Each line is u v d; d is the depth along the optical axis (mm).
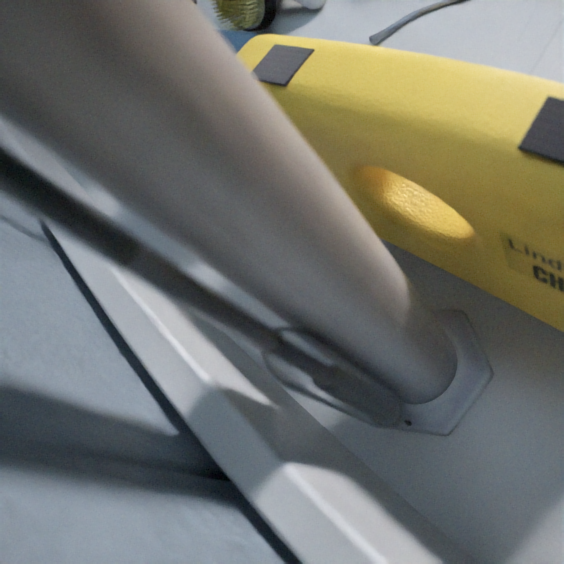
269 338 110
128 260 78
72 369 147
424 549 140
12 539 67
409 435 208
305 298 113
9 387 109
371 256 121
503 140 120
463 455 192
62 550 73
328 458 173
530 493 171
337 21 370
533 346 195
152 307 201
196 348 190
